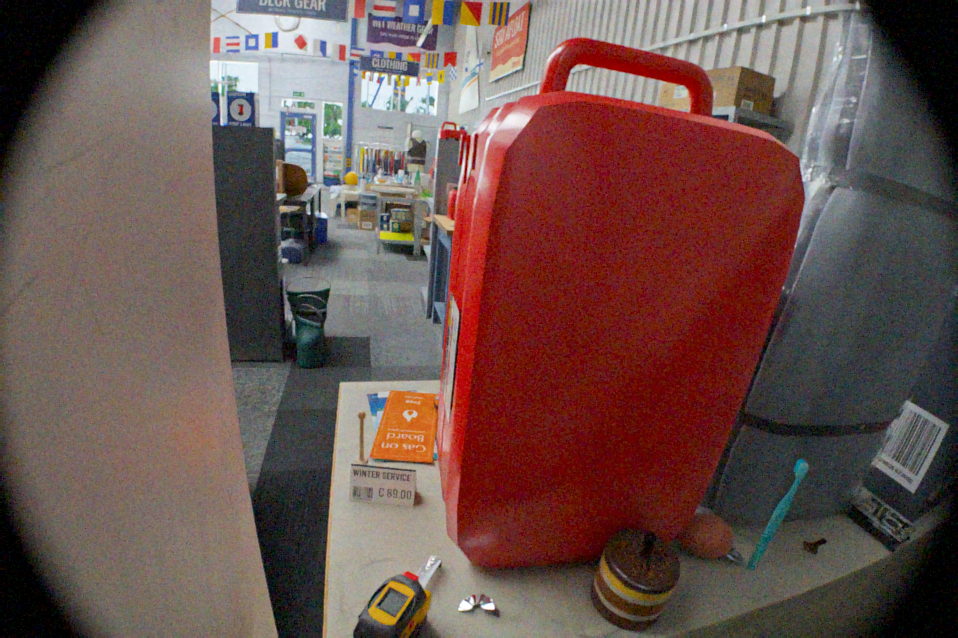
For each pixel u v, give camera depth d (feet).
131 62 0.468
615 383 1.388
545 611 1.553
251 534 1.121
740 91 8.415
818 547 1.913
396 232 20.834
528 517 1.555
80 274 0.409
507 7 24.566
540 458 1.457
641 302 1.290
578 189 1.129
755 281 1.331
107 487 0.453
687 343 1.376
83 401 0.415
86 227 0.415
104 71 0.410
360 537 1.780
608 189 1.141
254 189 7.826
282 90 42.339
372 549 1.732
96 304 0.442
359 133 45.747
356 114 44.814
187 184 0.694
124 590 0.463
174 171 0.637
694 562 1.814
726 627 1.583
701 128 1.139
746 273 1.314
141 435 0.546
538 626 1.494
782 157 1.203
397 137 46.805
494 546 1.585
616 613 1.492
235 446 1.006
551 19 20.728
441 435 1.880
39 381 0.342
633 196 1.160
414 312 12.945
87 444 0.419
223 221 7.901
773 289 1.355
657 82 13.044
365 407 2.681
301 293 9.937
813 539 1.963
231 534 0.940
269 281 8.533
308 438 7.017
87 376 0.424
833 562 1.822
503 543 1.587
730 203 1.214
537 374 1.327
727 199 1.208
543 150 1.081
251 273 8.390
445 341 1.756
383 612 1.262
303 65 41.902
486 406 1.349
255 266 8.359
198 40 0.675
